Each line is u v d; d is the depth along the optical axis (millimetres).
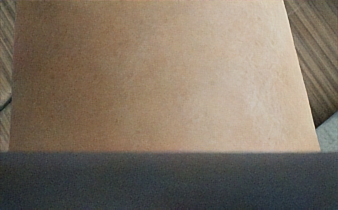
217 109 105
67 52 109
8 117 418
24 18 115
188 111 104
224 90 106
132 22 106
